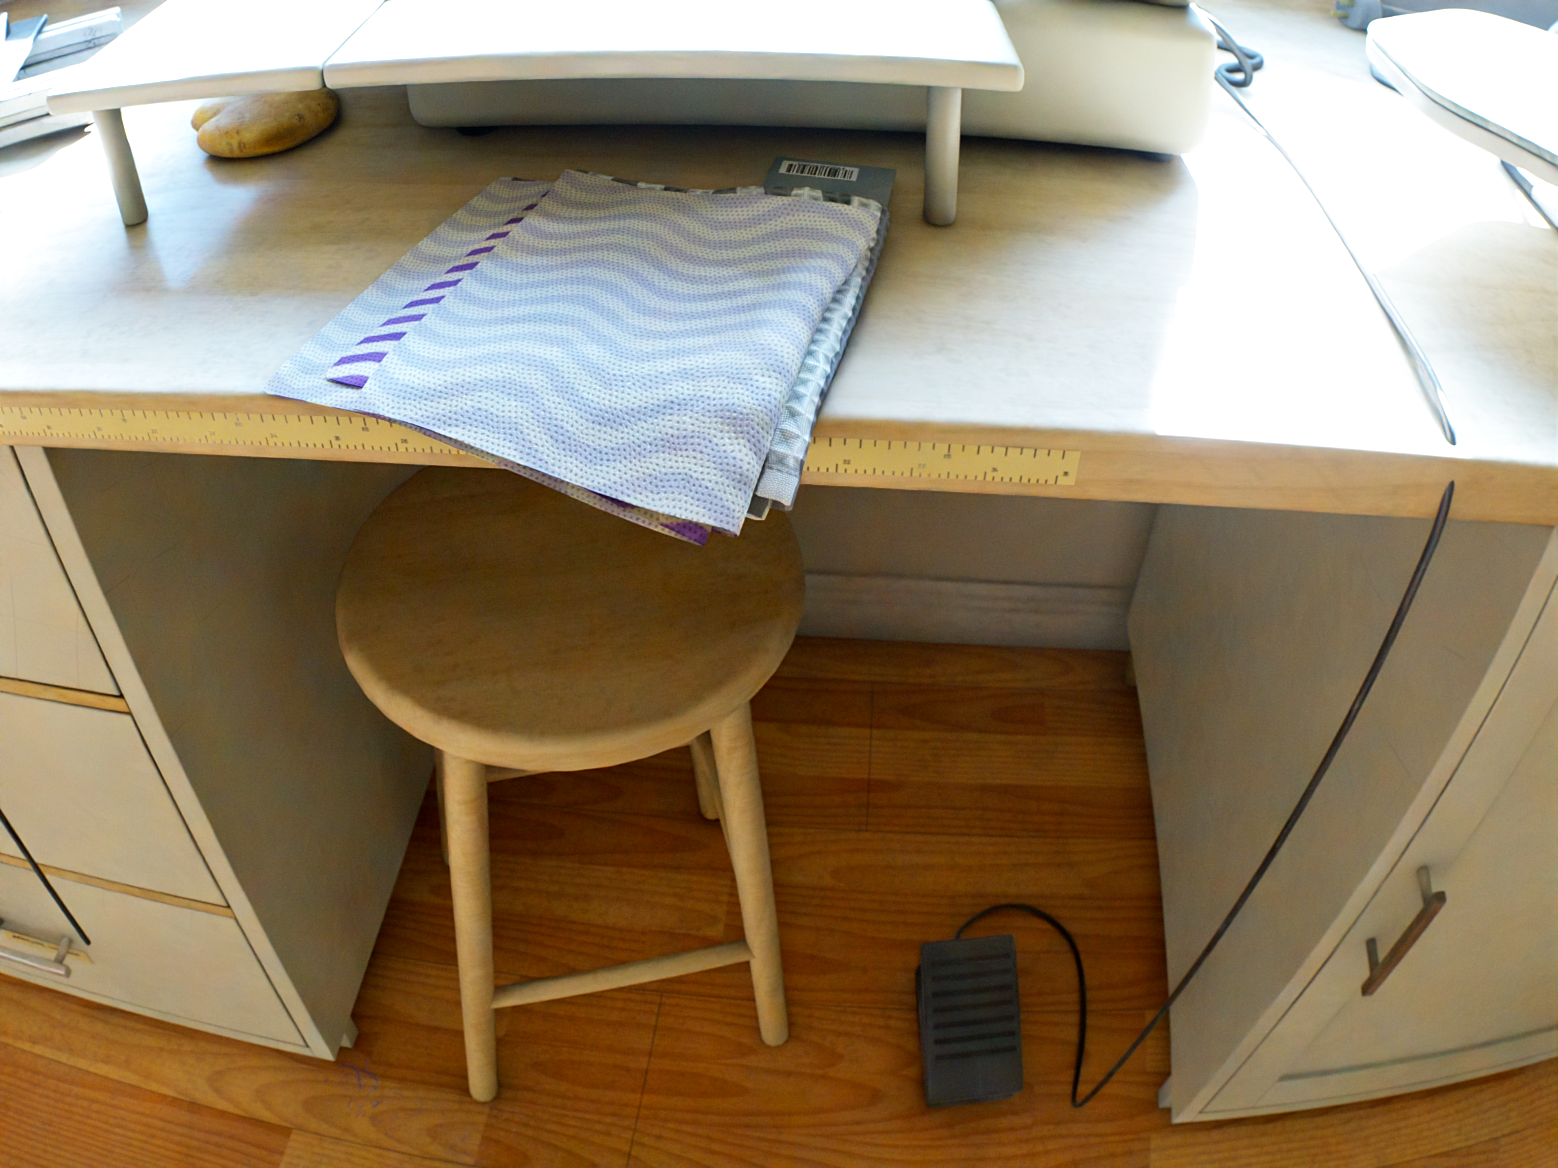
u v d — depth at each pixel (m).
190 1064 1.000
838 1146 0.863
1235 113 0.544
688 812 1.158
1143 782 1.079
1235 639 0.817
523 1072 0.965
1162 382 0.376
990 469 0.381
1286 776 0.674
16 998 1.064
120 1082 0.987
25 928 0.925
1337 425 0.344
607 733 0.655
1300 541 0.694
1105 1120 0.819
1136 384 0.377
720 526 0.367
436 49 0.474
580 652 0.705
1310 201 0.465
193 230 0.554
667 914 1.072
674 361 0.395
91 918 0.868
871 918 1.030
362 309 0.461
